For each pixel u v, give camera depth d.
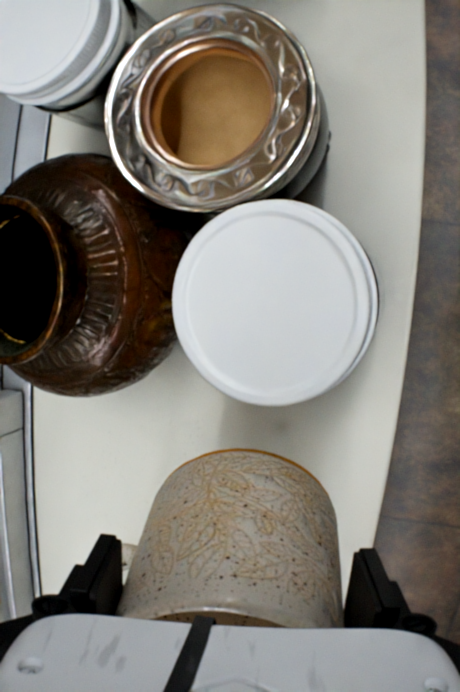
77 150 0.347
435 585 1.078
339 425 0.316
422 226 0.994
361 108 0.285
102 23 0.201
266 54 0.199
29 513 0.406
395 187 0.286
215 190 0.214
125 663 0.096
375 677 0.093
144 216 0.244
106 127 0.225
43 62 0.208
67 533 0.396
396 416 0.305
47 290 0.340
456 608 1.068
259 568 0.161
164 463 0.358
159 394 0.352
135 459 0.365
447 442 1.035
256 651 0.102
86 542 0.391
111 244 0.238
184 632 0.108
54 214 0.235
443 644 0.128
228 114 0.282
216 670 0.095
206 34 0.205
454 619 1.072
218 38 0.205
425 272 1.005
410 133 0.278
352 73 0.282
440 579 1.073
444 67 0.922
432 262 0.998
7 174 0.359
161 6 0.312
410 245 0.288
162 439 0.356
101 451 0.373
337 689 0.089
